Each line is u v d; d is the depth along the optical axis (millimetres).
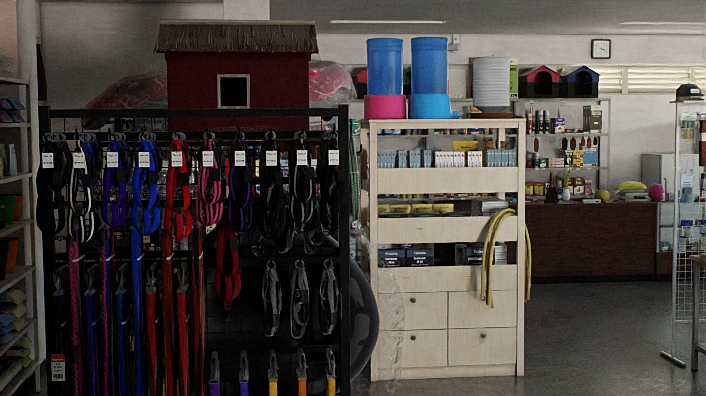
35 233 6974
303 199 2688
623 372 7014
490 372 6934
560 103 12596
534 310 9338
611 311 9264
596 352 7626
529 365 7233
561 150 12396
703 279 11038
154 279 2674
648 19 10680
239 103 4044
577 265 10844
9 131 6551
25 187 6681
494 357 6905
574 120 12578
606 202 10887
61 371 2650
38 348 6553
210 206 2594
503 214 6813
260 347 2897
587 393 6479
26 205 6702
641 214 10883
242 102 4045
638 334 8258
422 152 6820
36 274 6986
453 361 6873
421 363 6848
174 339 2775
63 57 8850
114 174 2587
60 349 2654
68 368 2744
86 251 2877
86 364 2799
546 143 12616
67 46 8847
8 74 6522
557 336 8202
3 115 5844
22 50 6655
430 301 6820
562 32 12172
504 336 6902
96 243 2923
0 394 5727
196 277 2676
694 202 10913
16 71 6526
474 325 6870
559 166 12266
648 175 12567
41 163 2558
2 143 6552
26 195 6707
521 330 6904
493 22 10890
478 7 9454
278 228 2798
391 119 6674
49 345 2825
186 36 3715
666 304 9598
